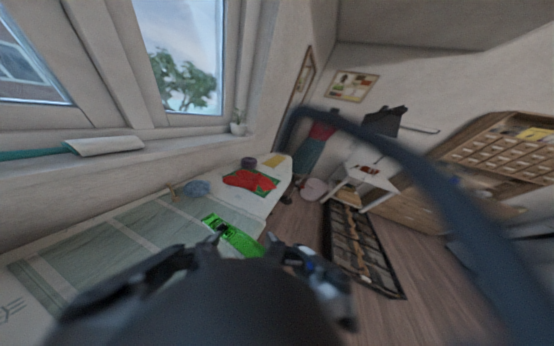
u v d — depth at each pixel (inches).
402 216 57.99
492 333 30.77
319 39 33.18
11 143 8.42
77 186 10.16
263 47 19.77
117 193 12.88
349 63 47.21
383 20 32.75
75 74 9.54
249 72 22.68
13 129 8.74
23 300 6.57
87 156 10.05
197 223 12.42
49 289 7.03
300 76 33.98
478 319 32.80
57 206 9.84
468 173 47.46
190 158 18.45
